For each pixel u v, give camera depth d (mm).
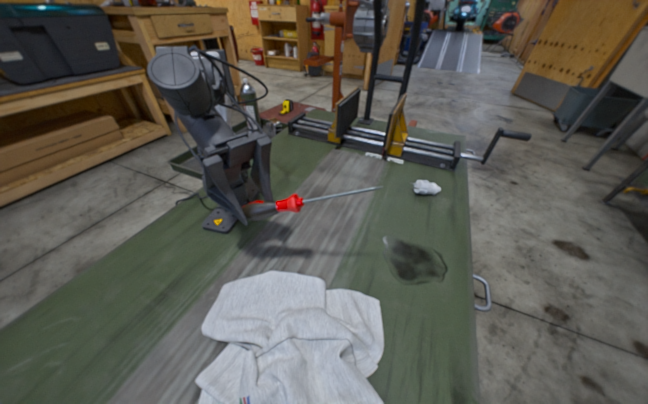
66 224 1248
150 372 317
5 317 881
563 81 2617
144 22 1619
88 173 1614
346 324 344
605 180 1663
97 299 394
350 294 401
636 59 1571
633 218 1364
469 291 417
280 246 485
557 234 1257
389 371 324
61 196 1423
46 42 1346
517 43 5885
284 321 325
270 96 3007
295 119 887
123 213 1320
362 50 1645
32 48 1306
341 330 324
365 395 287
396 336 358
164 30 1732
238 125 1007
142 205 1374
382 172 708
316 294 386
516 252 1159
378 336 353
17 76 1265
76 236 1186
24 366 320
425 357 337
